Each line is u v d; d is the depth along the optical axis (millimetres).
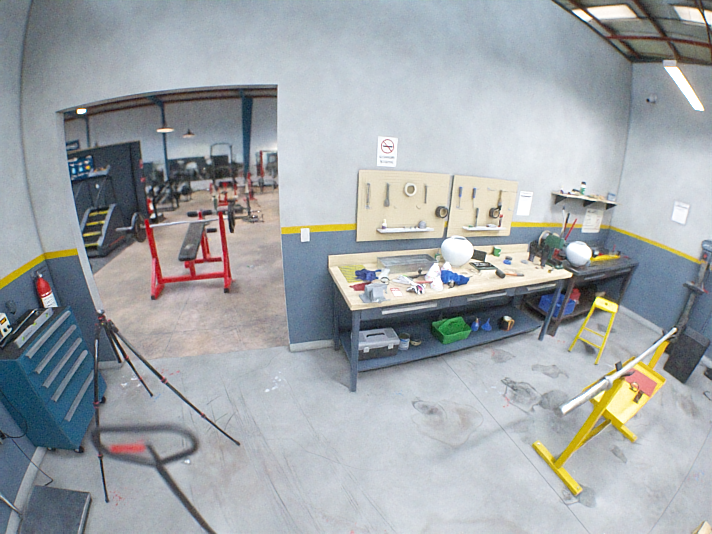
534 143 2640
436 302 2198
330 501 1450
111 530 1003
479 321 3046
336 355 2776
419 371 2578
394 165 2327
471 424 1988
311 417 2060
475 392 2305
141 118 13345
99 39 1232
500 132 2476
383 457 1752
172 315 3264
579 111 2641
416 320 3058
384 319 2965
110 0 1118
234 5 1463
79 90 1338
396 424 2018
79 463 1323
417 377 2503
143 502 1237
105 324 1220
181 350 2668
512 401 2176
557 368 2523
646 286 3135
